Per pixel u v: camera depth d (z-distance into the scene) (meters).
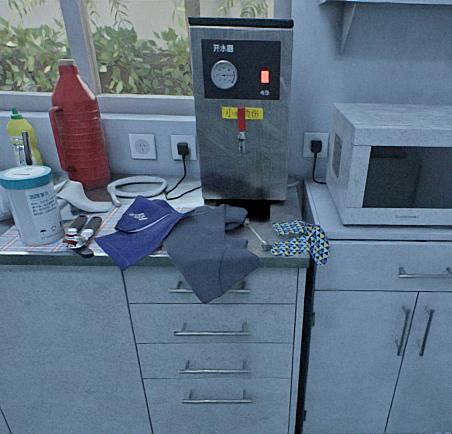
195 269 0.897
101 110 1.391
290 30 0.975
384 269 1.077
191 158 1.375
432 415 1.373
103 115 1.356
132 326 1.060
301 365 1.422
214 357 1.114
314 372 1.259
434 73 1.273
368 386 1.296
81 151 1.191
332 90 1.289
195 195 1.242
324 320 1.159
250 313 1.042
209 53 0.992
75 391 1.164
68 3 1.237
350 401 1.328
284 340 1.091
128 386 1.159
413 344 1.212
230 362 1.125
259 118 1.073
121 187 1.283
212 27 0.968
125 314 1.032
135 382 1.152
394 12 1.188
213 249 0.910
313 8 1.177
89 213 1.094
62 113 1.136
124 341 1.076
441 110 1.159
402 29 1.210
